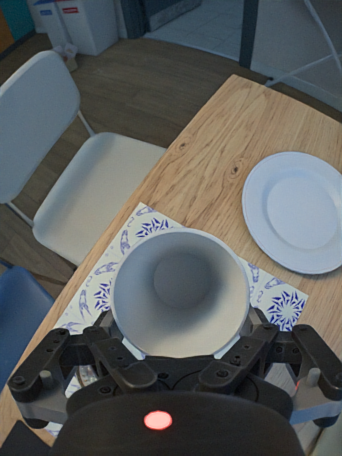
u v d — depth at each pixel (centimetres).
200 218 39.8
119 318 15.4
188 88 156.8
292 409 7.4
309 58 130.1
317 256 34.8
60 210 74.3
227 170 42.8
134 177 77.2
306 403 7.8
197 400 5.2
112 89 161.5
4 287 65.4
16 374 8.5
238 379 8.7
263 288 35.0
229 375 8.4
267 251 35.3
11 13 177.3
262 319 15.3
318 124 46.5
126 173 77.9
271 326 13.0
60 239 70.4
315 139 44.9
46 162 140.2
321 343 10.8
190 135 46.1
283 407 7.3
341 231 36.3
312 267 34.0
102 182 77.2
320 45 117.1
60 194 76.2
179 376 9.7
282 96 49.8
